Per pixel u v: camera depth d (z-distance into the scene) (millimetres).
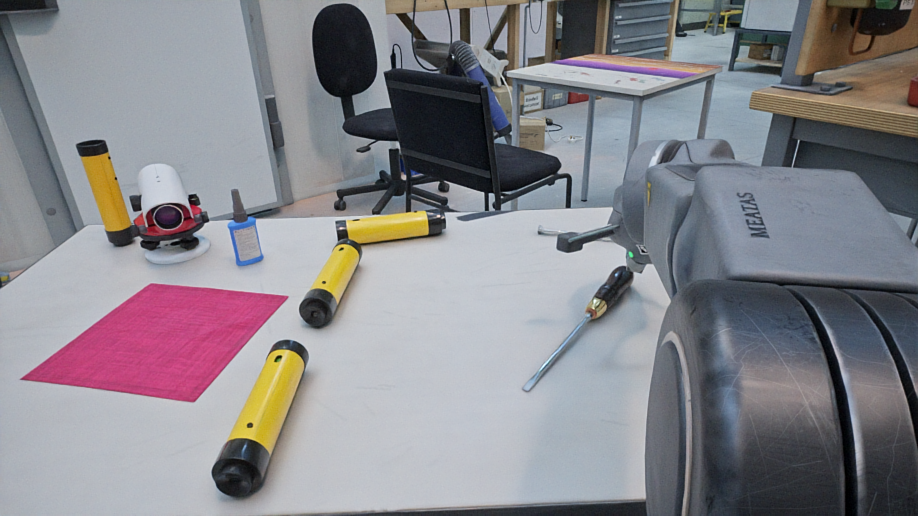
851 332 133
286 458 497
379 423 532
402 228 864
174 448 510
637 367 596
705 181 228
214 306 721
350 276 749
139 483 477
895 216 2714
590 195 3051
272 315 701
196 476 482
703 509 125
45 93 2162
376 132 2567
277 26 2703
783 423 122
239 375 600
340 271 725
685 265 233
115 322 694
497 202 1821
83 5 2136
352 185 3246
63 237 2463
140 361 623
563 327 664
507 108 4154
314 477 478
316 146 3035
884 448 117
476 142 1739
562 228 909
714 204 212
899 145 891
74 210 2353
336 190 3197
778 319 138
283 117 2874
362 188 2911
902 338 131
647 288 738
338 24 2636
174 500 460
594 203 2949
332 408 551
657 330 654
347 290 751
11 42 2052
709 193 219
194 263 831
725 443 123
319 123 2999
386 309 707
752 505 119
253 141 2688
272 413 499
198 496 463
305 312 660
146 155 2440
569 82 2120
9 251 2391
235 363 618
